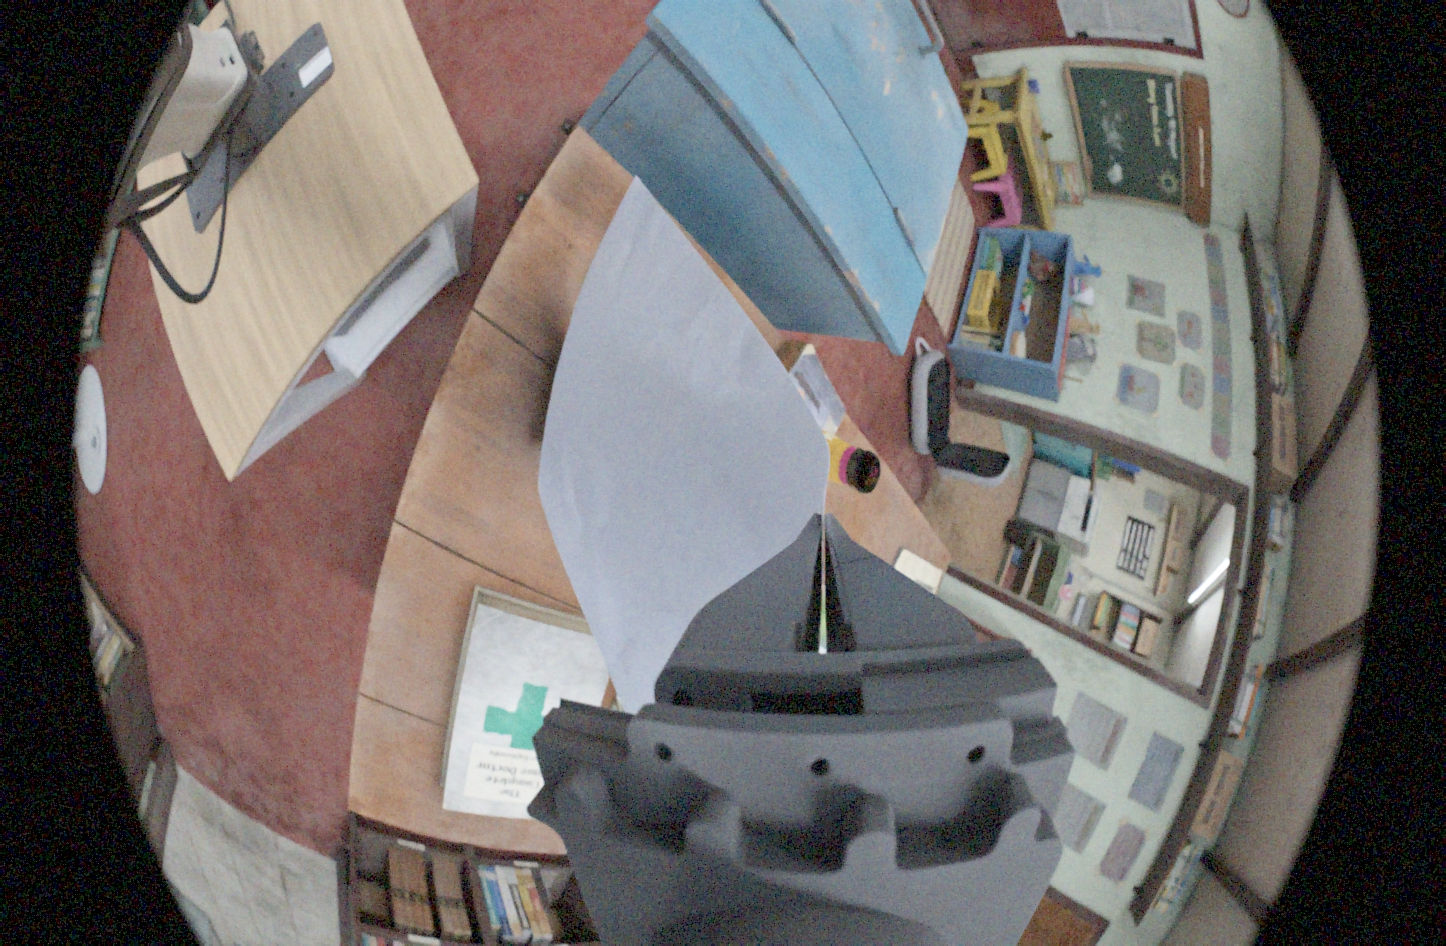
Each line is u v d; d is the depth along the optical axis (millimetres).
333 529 749
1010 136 2105
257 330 200
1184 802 689
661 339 227
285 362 228
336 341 598
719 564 184
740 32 261
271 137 155
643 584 231
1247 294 896
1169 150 1128
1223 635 815
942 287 2121
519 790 391
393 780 319
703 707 59
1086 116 1510
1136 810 896
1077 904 894
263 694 594
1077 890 937
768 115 294
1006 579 4078
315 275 233
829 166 343
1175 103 878
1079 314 1895
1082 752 1237
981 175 2113
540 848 458
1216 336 1107
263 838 499
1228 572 917
